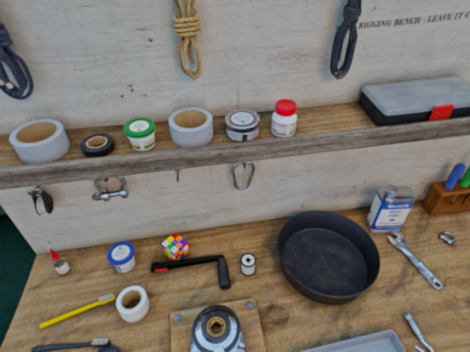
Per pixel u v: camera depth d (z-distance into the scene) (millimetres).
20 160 723
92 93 761
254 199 1099
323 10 730
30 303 967
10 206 937
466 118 803
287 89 842
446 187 1143
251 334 879
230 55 758
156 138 783
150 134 722
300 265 1046
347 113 862
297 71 814
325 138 760
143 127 728
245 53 761
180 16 656
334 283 1003
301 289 945
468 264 1061
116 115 807
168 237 1129
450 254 1086
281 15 720
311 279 1012
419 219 1191
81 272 1036
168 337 894
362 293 985
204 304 958
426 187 1217
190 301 965
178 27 644
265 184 1061
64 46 687
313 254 1076
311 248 1093
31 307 959
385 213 1082
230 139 781
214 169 979
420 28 800
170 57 737
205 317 766
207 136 756
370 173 1114
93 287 999
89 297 977
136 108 804
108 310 948
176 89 789
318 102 886
